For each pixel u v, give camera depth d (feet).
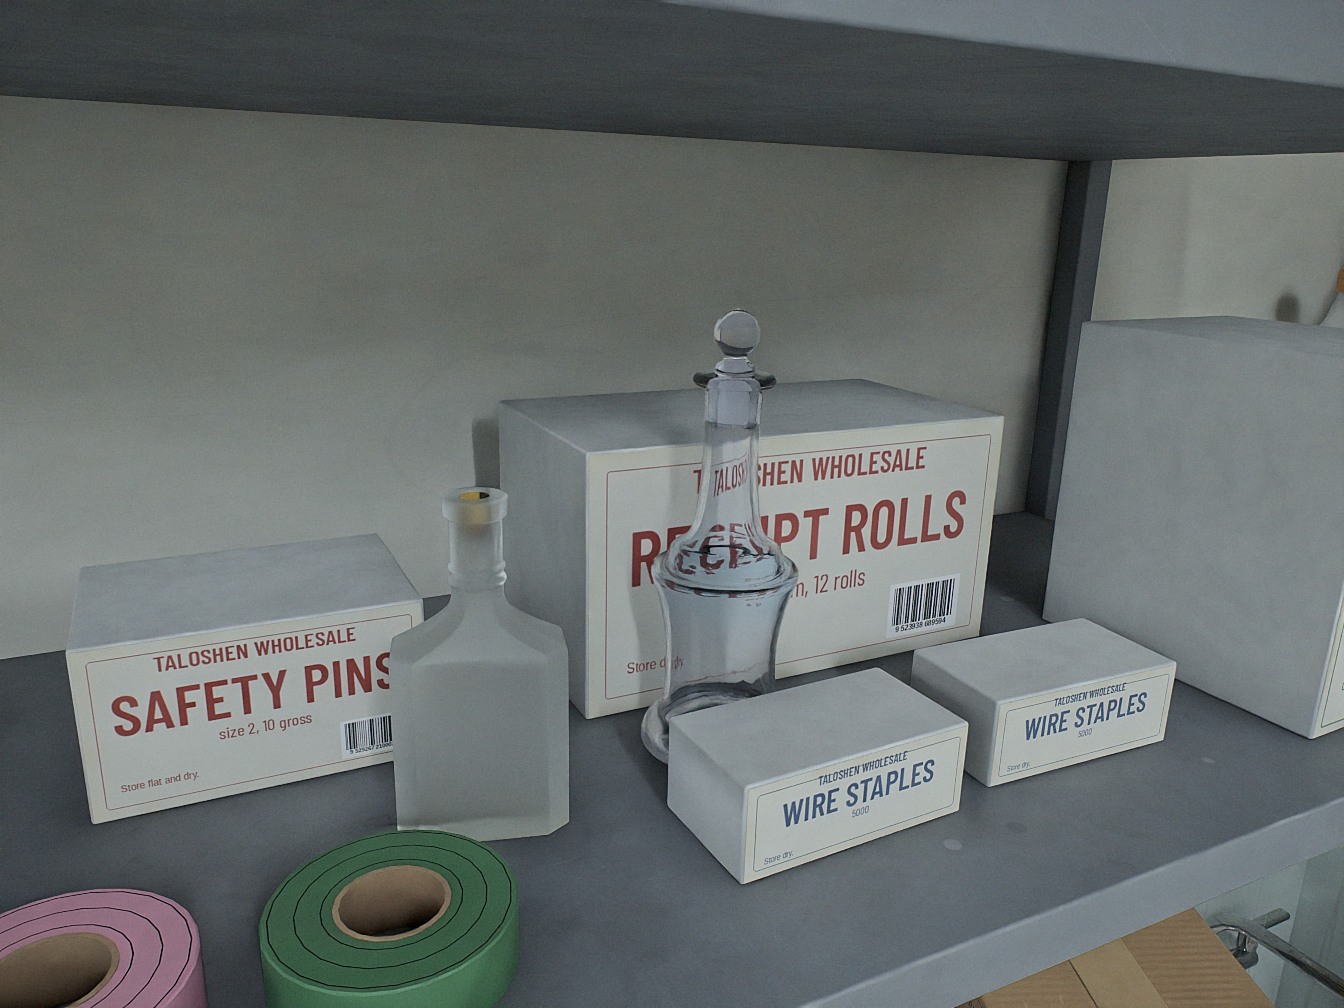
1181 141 2.185
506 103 1.758
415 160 2.258
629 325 2.596
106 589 1.720
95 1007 1.102
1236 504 2.006
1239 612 2.026
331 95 1.704
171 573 1.800
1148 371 2.145
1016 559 2.903
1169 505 2.136
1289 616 1.938
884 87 1.384
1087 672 1.814
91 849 1.513
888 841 1.586
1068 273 3.134
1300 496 1.894
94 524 2.156
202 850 1.518
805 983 1.290
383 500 2.424
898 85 1.358
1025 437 3.340
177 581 1.764
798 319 2.822
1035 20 1.024
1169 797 1.728
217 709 1.607
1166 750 1.881
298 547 1.951
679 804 1.617
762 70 1.248
